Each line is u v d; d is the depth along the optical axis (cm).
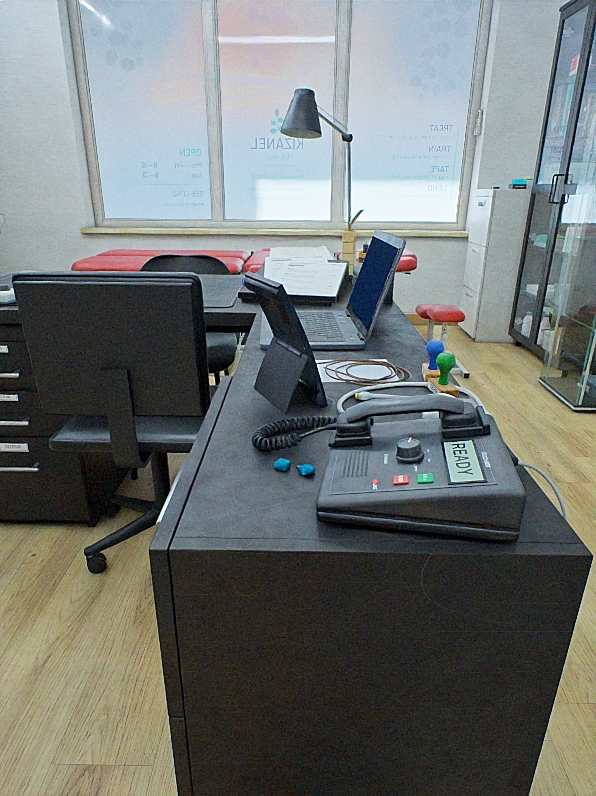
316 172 408.9
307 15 370.8
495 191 347.2
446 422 60.3
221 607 52.3
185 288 110.9
